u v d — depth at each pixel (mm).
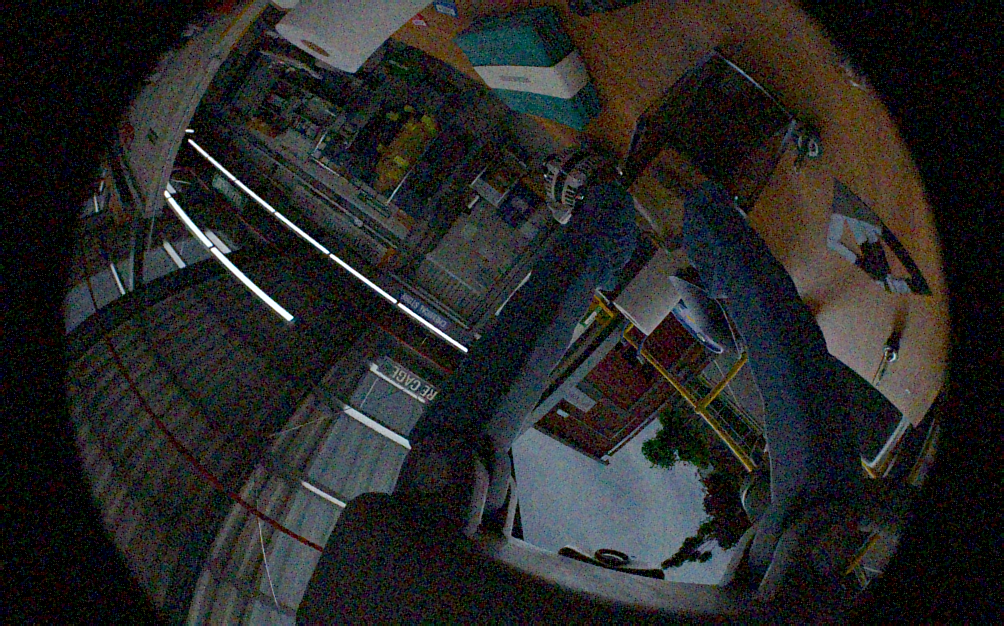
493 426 59
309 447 2184
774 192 186
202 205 2613
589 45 199
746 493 232
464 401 59
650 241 2539
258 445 1429
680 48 121
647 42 142
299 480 1766
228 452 1388
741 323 61
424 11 235
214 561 626
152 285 1027
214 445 1303
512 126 2550
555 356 78
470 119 3142
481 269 5483
